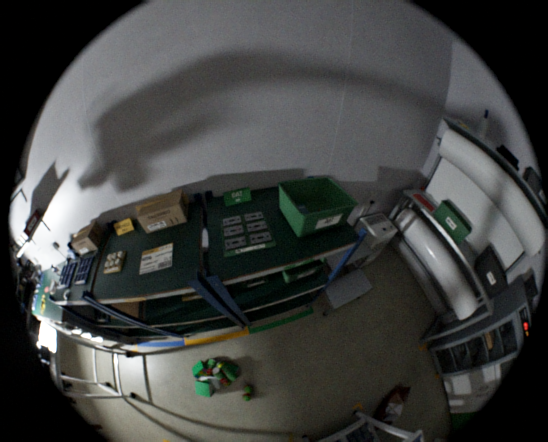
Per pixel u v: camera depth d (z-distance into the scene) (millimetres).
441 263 800
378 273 1500
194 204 644
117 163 357
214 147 526
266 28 189
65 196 224
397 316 1134
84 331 300
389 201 1324
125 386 398
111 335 565
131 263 403
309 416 574
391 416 364
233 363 885
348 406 599
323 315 1204
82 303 233
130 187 462
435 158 892
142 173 455
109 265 365
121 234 489
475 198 539
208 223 564
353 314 1199
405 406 414
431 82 330
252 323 1137
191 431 333
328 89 450
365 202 1157
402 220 1177
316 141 650
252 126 515
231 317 748
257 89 400
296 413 602
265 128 538
